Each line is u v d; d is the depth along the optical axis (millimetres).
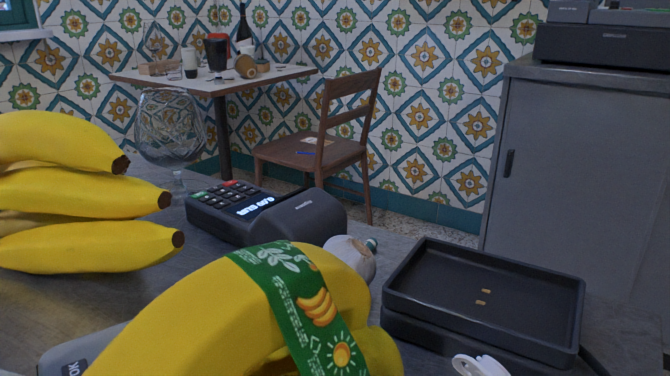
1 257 378
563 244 1388
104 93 2156
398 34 2054
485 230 1518
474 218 2153
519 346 275
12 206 370
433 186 2218
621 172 1232
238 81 1875
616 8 1203
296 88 2486
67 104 2021
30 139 335
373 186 2422
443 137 2102
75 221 408
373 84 1864
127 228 340
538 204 1390
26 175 364
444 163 2144
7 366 292
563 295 328
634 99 1158
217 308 161
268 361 255
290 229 380
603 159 1246
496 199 1461
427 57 2015
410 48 2044
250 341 168
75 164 327
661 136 1151
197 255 419
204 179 588
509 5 1758
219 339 155
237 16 2547
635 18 1160
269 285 175
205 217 451
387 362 224
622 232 1281
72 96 2031
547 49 1264
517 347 276
